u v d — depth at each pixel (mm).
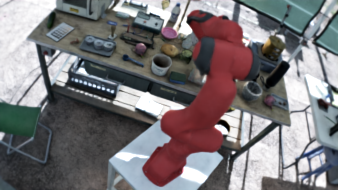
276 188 2024
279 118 1469
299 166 2252
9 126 1279
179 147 937
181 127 807
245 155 2168
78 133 1854
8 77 1942
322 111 1758
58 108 1931
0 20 2340
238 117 2155
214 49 650
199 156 1199
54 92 1817
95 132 1906
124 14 1651
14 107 1367
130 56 1435
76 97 1817
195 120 754
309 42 4138
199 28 1008
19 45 2205
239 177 2007
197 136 832
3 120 1284
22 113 1363
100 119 1991
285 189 2039
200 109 715
